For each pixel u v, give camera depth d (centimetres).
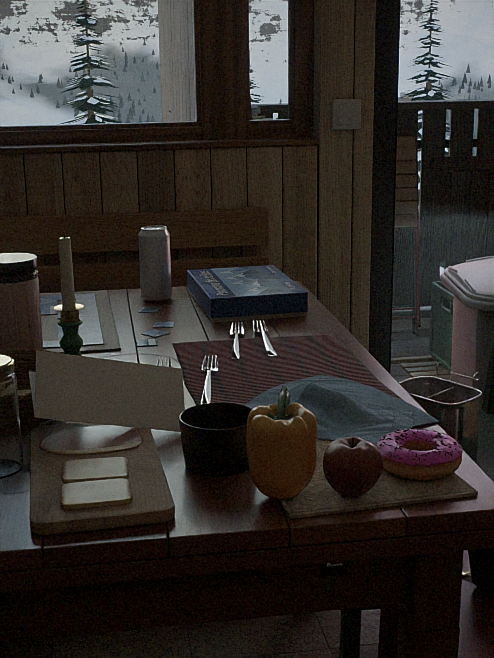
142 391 133.2
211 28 256.1
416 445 120.8
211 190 260.5
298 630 218.0
